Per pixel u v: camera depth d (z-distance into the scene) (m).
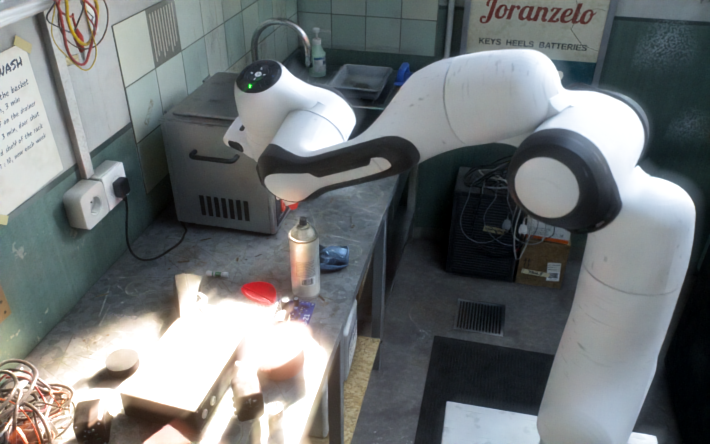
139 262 1.541
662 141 2.573
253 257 1.560
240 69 2.135
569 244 2.664
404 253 3.014
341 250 1.506
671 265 0.669
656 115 2.523
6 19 0.816
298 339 1.233
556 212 0.644
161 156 1.693
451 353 2.448
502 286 2.804
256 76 0.896
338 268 1.500
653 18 2.336
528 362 2.407
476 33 2.437
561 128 0.641
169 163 1.567
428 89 0.742
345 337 1.986
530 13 2.351
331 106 0.905
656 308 0.698
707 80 2.407
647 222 0.653
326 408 1.840
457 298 2.733
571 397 0.750
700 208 2.689
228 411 1.155
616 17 2.362
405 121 0.758
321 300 1.421
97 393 1.191
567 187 0.622
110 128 1.454
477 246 2.760
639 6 2.325
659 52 2.393
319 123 0.890
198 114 1.495
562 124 0.655
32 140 1.206
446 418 1.201
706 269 2.065
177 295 1.342
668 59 2.399
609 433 0.731
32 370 1.115
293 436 1.109
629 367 0.733
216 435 1.110
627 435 0.760
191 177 1.575
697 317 2.086
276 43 2.444
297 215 1.725
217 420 1.138
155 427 1.125
